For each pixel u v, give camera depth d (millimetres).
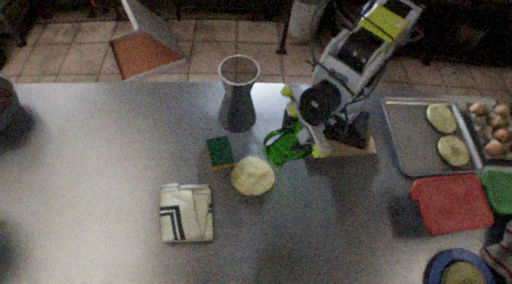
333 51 494
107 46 2213
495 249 695
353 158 822
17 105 788
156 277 646
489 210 681
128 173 766
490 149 814
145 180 760
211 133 838
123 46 2213
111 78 2057
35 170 752
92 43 2226
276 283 654
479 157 827
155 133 829
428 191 703
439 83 2213
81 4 2252
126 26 2333
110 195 734
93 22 2351
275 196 758
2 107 791
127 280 637
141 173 768
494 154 812
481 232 728
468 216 674
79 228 686
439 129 874
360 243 707
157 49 2207
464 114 926
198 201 730
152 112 862
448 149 837
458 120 905
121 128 831
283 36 2094
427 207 682
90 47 2204
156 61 2146
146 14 2014
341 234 717
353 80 470
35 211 697
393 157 830
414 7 529
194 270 659
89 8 2288
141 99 883
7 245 650
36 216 691
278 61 2204
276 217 732
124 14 2409
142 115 856
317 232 717
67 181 743
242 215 730
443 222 665
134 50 2195
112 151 794
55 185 735
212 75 2106
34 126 819
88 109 857
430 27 2376
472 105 897
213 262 671
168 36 2106
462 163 817
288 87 623
